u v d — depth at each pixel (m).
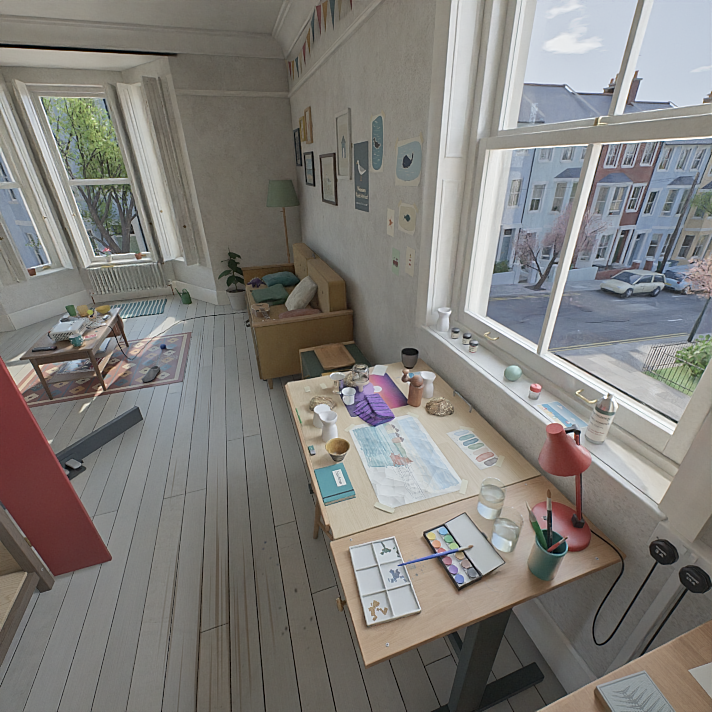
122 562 1.773
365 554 0.992
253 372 3.376
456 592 0.902
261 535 1.887
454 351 1.642
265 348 2.912
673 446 0.972
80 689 1.343
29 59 3.741
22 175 4.372
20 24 3.269
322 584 1.660
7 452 1.366
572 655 1.256
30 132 4.057
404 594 0.898
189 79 3.881
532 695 1.301
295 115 4.101
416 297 1.973
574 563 0.961
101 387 3.192
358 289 2.938
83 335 3.148
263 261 4.967
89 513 2.030
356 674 1.366
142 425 2.715
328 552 1.799
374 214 2.349
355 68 2.251
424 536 1.035
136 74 4.130
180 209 4.511
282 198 4.297
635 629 0.999
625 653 1.043
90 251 5.076
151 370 3.304
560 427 0.900
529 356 1.426
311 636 1.478
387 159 2.032
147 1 2.995
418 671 1.369
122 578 1.708
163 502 2.086
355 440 1.402
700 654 0.666
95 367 3.031
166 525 1.952
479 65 1.404
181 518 1.988
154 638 1.484
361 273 2.798
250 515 1.996
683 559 0.824
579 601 1.203
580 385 1.222
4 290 4.255
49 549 1.614
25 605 1.499
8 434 1.338
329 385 1.758
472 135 1.509
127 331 4.289
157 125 4.066
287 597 1.614
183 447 2.492
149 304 5.102
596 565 0.955
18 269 4.258
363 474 1.251
